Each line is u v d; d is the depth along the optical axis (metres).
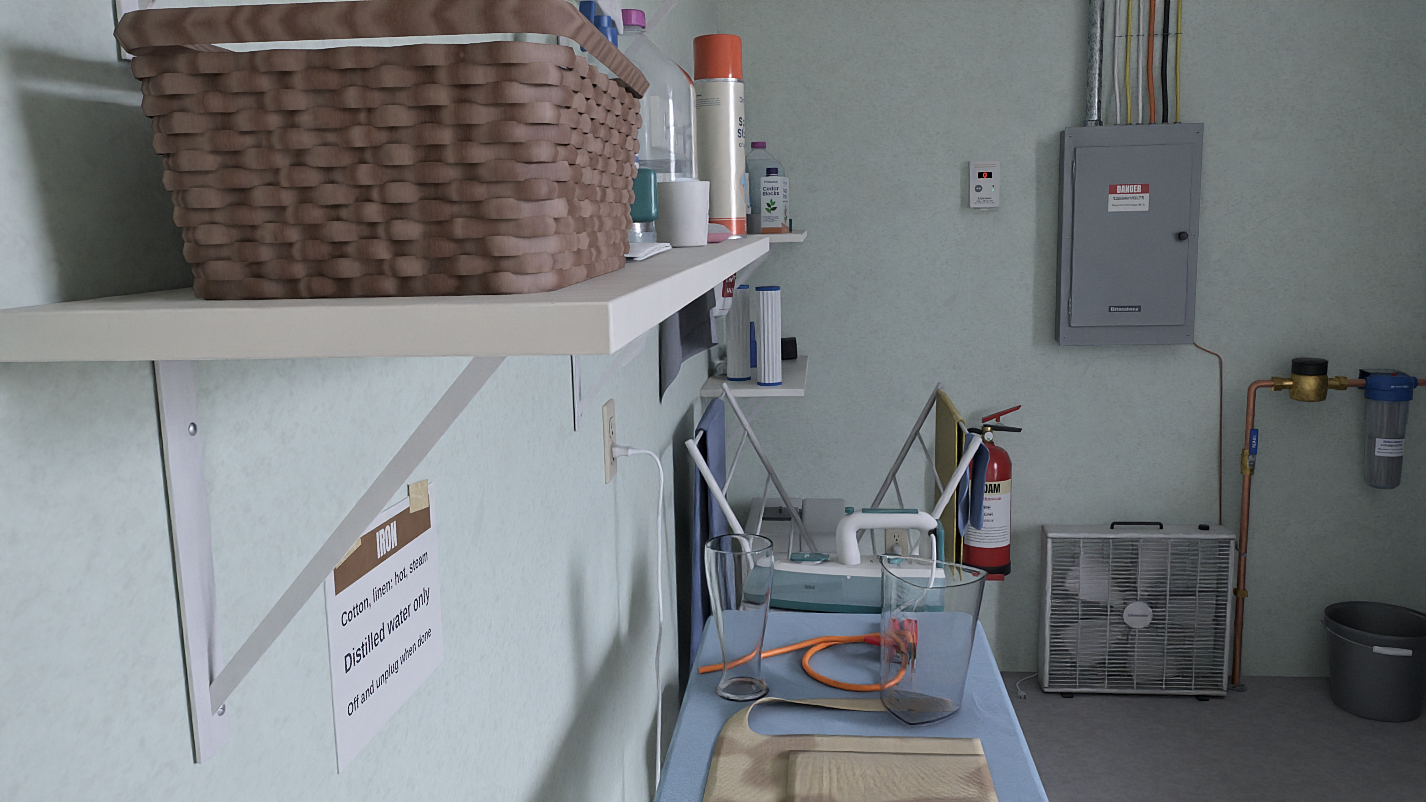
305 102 0.421
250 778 0.613
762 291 2.787
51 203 0.459
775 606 1.619
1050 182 3.277
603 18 1.099
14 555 0.436
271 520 0.638
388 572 0.803
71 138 0.471
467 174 0.426
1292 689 3.353
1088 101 3.175
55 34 0.462
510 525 1.118
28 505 0.444
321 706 0.699
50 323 0.412
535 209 0.433
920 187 3.317
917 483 3.466
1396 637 3.052
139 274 0.517
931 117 3.281
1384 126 3.158
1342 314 3.253
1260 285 3.263
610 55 0.500
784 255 3.392
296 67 0.417
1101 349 3.341
